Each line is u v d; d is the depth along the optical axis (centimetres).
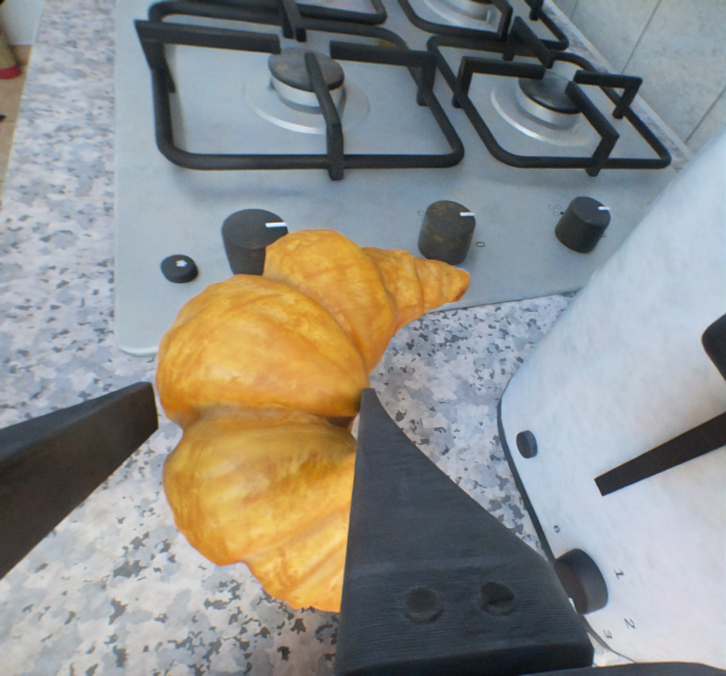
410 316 15.0
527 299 28.4
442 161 30.6
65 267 21.2
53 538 15.5
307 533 10.2
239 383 10.2
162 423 18.6
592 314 13.8
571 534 16.8
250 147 28.3
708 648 12.1
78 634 14.4
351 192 28.6
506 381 24.5
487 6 48.6
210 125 28.5
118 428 9.5
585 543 16.0
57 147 24.9
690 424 10.8
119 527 16.2
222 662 15.0
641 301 11.7
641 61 49.8
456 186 31.9
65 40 30.1
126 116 26.9
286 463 9.9
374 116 34.0
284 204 26.4
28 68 27.7
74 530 15.8
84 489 8.4
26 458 7.0
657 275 11.1
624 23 50.8
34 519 7.2
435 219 25.1
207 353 10.2
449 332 25.3
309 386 10.7
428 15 47.0
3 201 22.2
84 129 26.2
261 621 15.9
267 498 9.4
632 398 12.4
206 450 9.7
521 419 19.0
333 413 11.4
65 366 18.7
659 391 11.5
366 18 39.6
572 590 15.5
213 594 15.9
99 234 22.6
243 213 21.6
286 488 9.6
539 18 53.2
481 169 33.9
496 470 21.6
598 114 35.3
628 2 49.7
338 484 10.6
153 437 18.2
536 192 34.2
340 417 12.1
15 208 22.1
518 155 33.4
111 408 9.2
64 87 27.6
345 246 12.7
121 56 29.8
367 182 29.5
